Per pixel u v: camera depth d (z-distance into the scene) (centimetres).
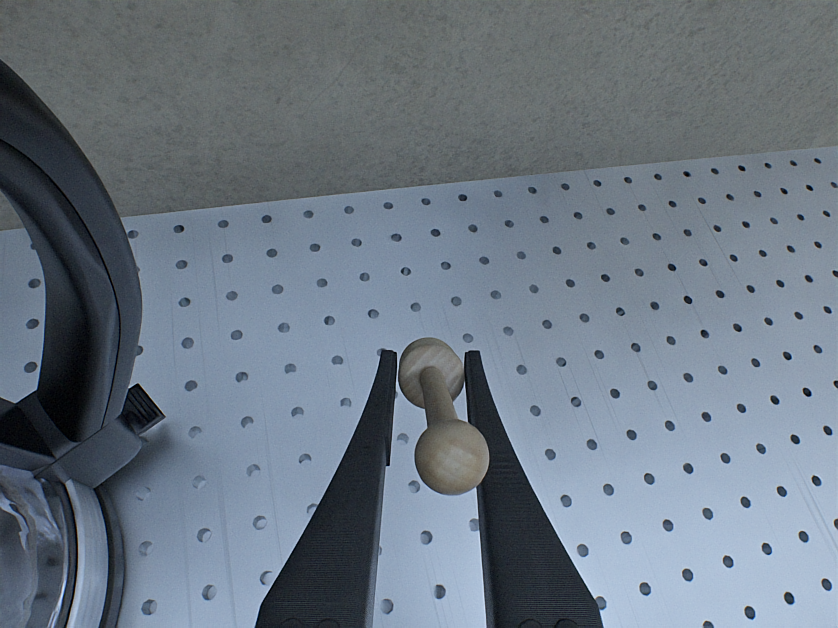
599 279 36.5
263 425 29.0
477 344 33.0
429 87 51.7
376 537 12.5
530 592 10.7
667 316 36.0
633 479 30.8
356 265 34.2
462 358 32.5
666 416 32.8
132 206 55.1
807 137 76.3
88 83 42.5
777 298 38.1
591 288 36.1
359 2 42.6
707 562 29.3
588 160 68.1
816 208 42.8
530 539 11.8
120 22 39.1
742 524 30.5
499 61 51.1
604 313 35.4
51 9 37.1
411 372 17.1
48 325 19.1
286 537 26.8
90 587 21.5
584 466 30.7
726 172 43.0
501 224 37.3
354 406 30.2
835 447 33.6
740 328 36.6
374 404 15.7
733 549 29.8
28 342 29.1
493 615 10.6
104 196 14.0
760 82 63.3
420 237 35.9
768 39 57.4
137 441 24.6
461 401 31.3
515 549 11.6
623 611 27.6
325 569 11.2
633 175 41.3
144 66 42.5
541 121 59.8
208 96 46.4
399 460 29.3
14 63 39.6
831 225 42.2
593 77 56.0
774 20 55.2
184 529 26.3
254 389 29.8
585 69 54.7
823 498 32.0
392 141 56.7
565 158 66.6
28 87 12.0
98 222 14.4
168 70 43.4
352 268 34.1
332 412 29.9
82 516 21.9
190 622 24.7
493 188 38.6
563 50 51.9
